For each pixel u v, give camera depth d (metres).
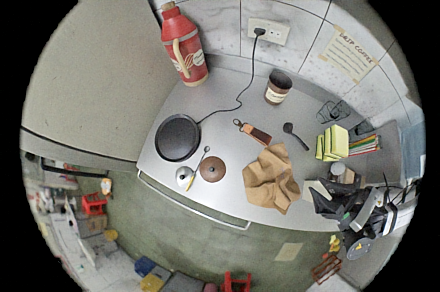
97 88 0.181
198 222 1.085
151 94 0.423
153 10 0.194
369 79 0.138
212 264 0.918
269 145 0.376
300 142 0.353
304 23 0.155
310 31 0.169
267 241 0.957
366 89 0.179
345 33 0.089
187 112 0.433
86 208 0.753
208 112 0.425
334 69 0.233
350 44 0.107
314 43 0.200
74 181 1.221
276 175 0.346
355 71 0.169
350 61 0.156
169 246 1.007
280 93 0.333
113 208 1.166
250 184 0.321
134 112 0.371
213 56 0.423
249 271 0.843
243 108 0.417
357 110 0.293
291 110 0.400
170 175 0.379
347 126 0.358
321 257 0.715
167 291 0.434
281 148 0.353
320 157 0.320
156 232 1.065
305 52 0.252
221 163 0.366
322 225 0.274
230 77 0.460
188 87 0.466
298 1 0.094
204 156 0.386
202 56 0.352
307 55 0.259
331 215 0.139
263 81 0.443
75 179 1.375
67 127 0.113
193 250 0.987
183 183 0.357
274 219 0.313
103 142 0.263
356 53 0.113
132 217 1.125
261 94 0.427
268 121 0.397
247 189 0.320
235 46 0.354
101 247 0.627
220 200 0.347
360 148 0.210
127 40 0.188
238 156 0.376
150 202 1.173
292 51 0.277
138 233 1.058
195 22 0.271
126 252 0.941
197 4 0.190
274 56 0.334
